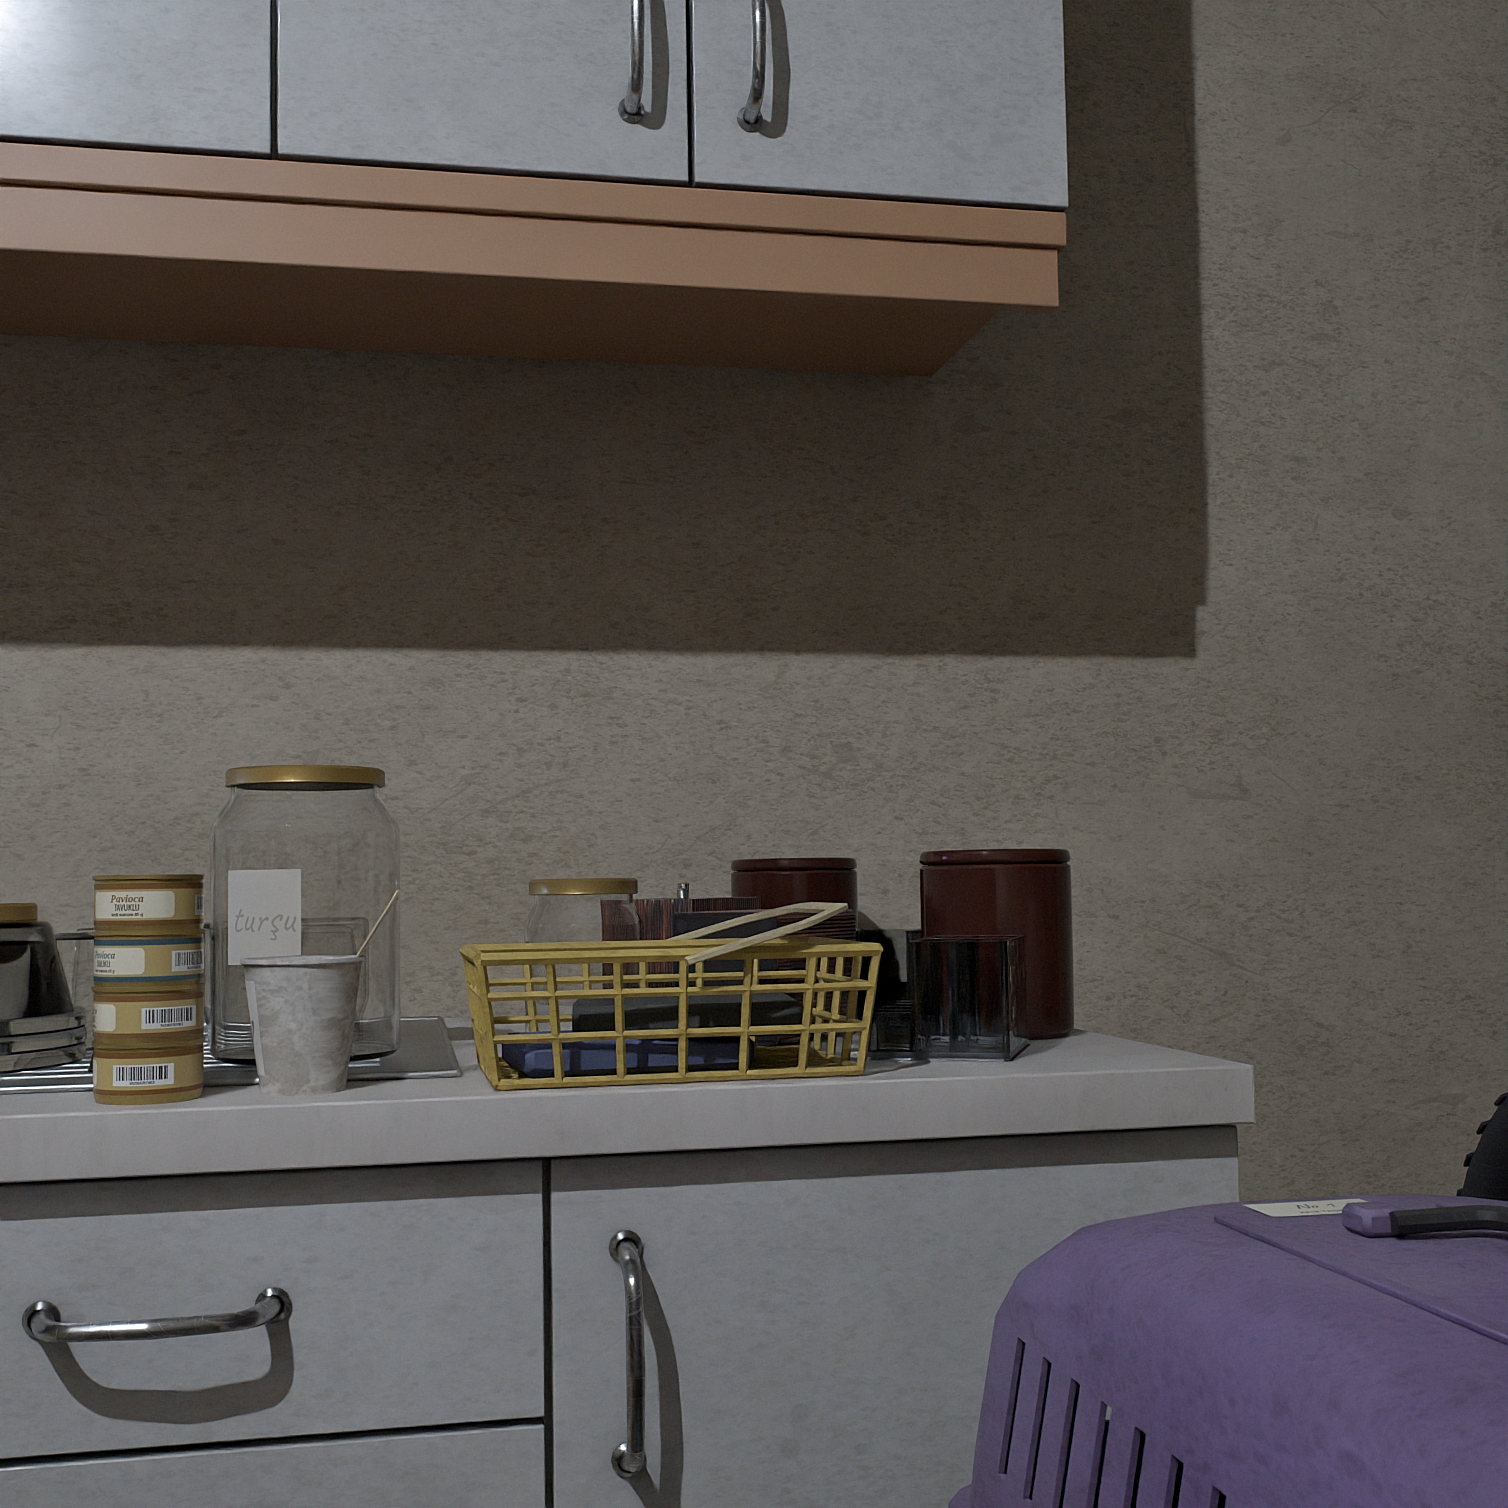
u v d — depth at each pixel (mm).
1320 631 1850
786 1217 1067
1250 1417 584
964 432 1783
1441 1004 1852
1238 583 1834
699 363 1713
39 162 1252
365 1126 1001
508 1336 1029
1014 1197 1098
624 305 1538
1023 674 1779
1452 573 1887
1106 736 1793
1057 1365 742
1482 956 1865
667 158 1343
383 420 1664
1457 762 1874
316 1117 996
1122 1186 1113
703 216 1350
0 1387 971
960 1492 847
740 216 1356
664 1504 1042
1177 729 1810
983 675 1770
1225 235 1857
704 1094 1042
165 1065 1006
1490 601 1894
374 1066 1168
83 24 1261
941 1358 1082
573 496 1696
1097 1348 708
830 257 1376
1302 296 1871
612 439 1708
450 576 1667
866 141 1377
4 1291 975
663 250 1348
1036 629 1785
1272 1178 1800
